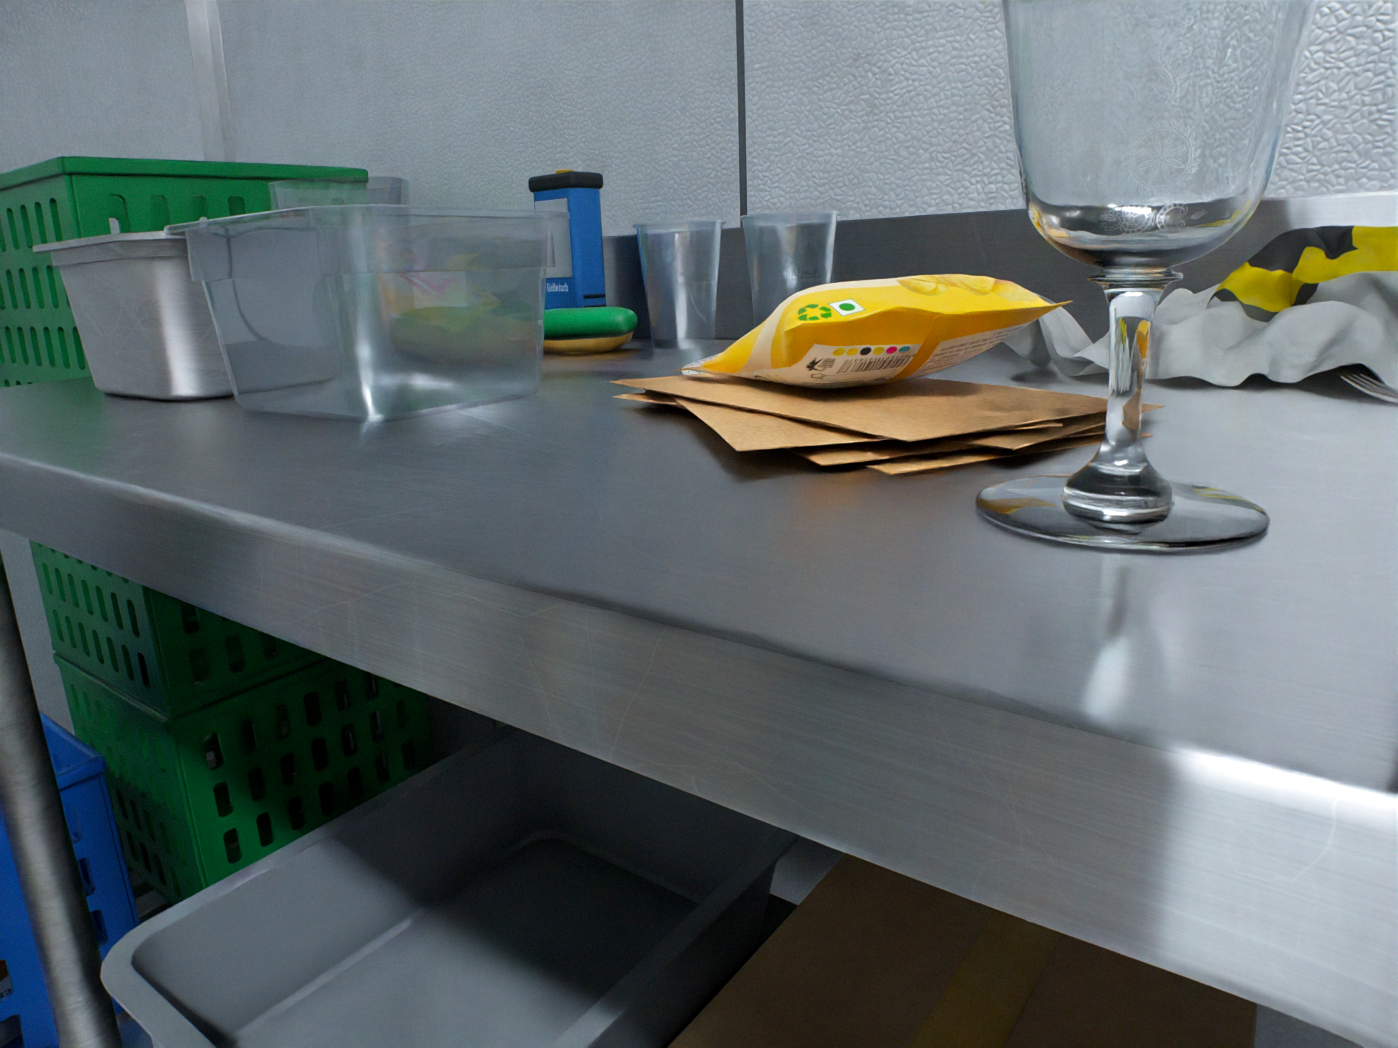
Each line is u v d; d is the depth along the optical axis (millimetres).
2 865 828
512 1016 811
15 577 1204
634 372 629
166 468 361
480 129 1037
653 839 986
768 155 832
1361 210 562
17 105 1140
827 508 266
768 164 834
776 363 386
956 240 718
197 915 771
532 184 871
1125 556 215
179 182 901
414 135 1103
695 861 954
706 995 816
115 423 487
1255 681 151
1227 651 163
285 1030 799
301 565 267
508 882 991
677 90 873
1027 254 689
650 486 301
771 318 385
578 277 862
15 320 977
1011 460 318
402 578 238
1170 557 213
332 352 630
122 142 1242
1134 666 159
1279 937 129
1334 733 134
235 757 1025
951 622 181
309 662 1081
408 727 1212
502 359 694
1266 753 129
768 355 391
